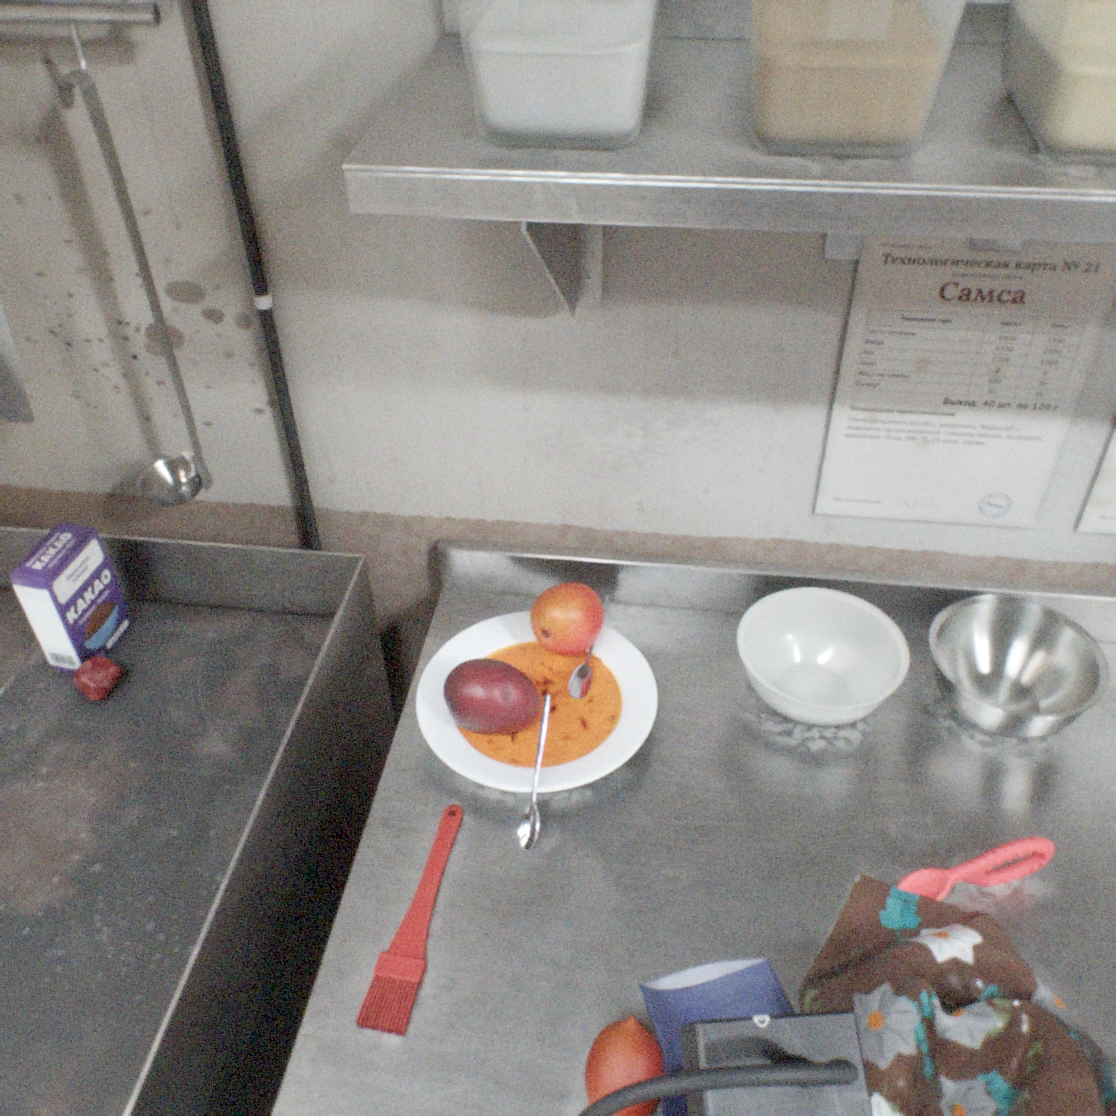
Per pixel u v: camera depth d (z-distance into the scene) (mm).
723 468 1051
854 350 945
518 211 617
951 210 583
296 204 933
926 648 1104
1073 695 1018
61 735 1036
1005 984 798
